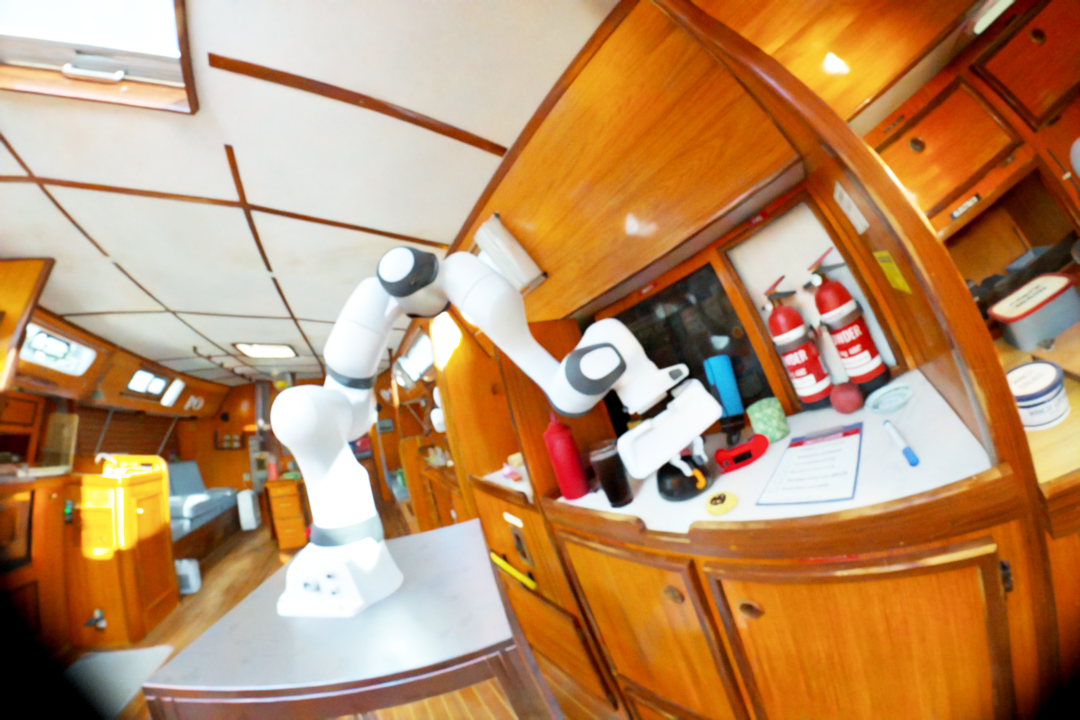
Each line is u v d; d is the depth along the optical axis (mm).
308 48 402
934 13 204
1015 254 250
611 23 530
